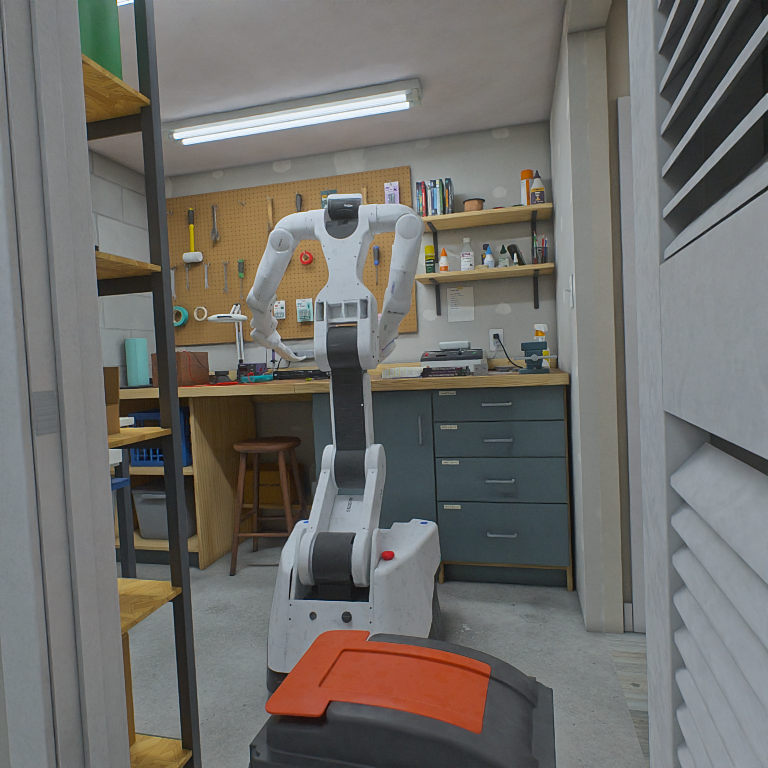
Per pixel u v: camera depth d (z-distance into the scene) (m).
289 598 1.712
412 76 2.220
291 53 2.013
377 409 2.331
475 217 2.628
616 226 1.816
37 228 0.754
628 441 1.829
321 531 1.702
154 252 1.180
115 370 1.161
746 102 0.500
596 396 1.831
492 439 2.185
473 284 2.845
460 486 2.260
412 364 2.922
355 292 1.819
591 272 1.815
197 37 1.888
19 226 0.729
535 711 0.816
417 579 1.678
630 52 0.525
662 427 0.446
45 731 0.743
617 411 1.845
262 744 0.774
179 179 3.237
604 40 1.769
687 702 0.413
